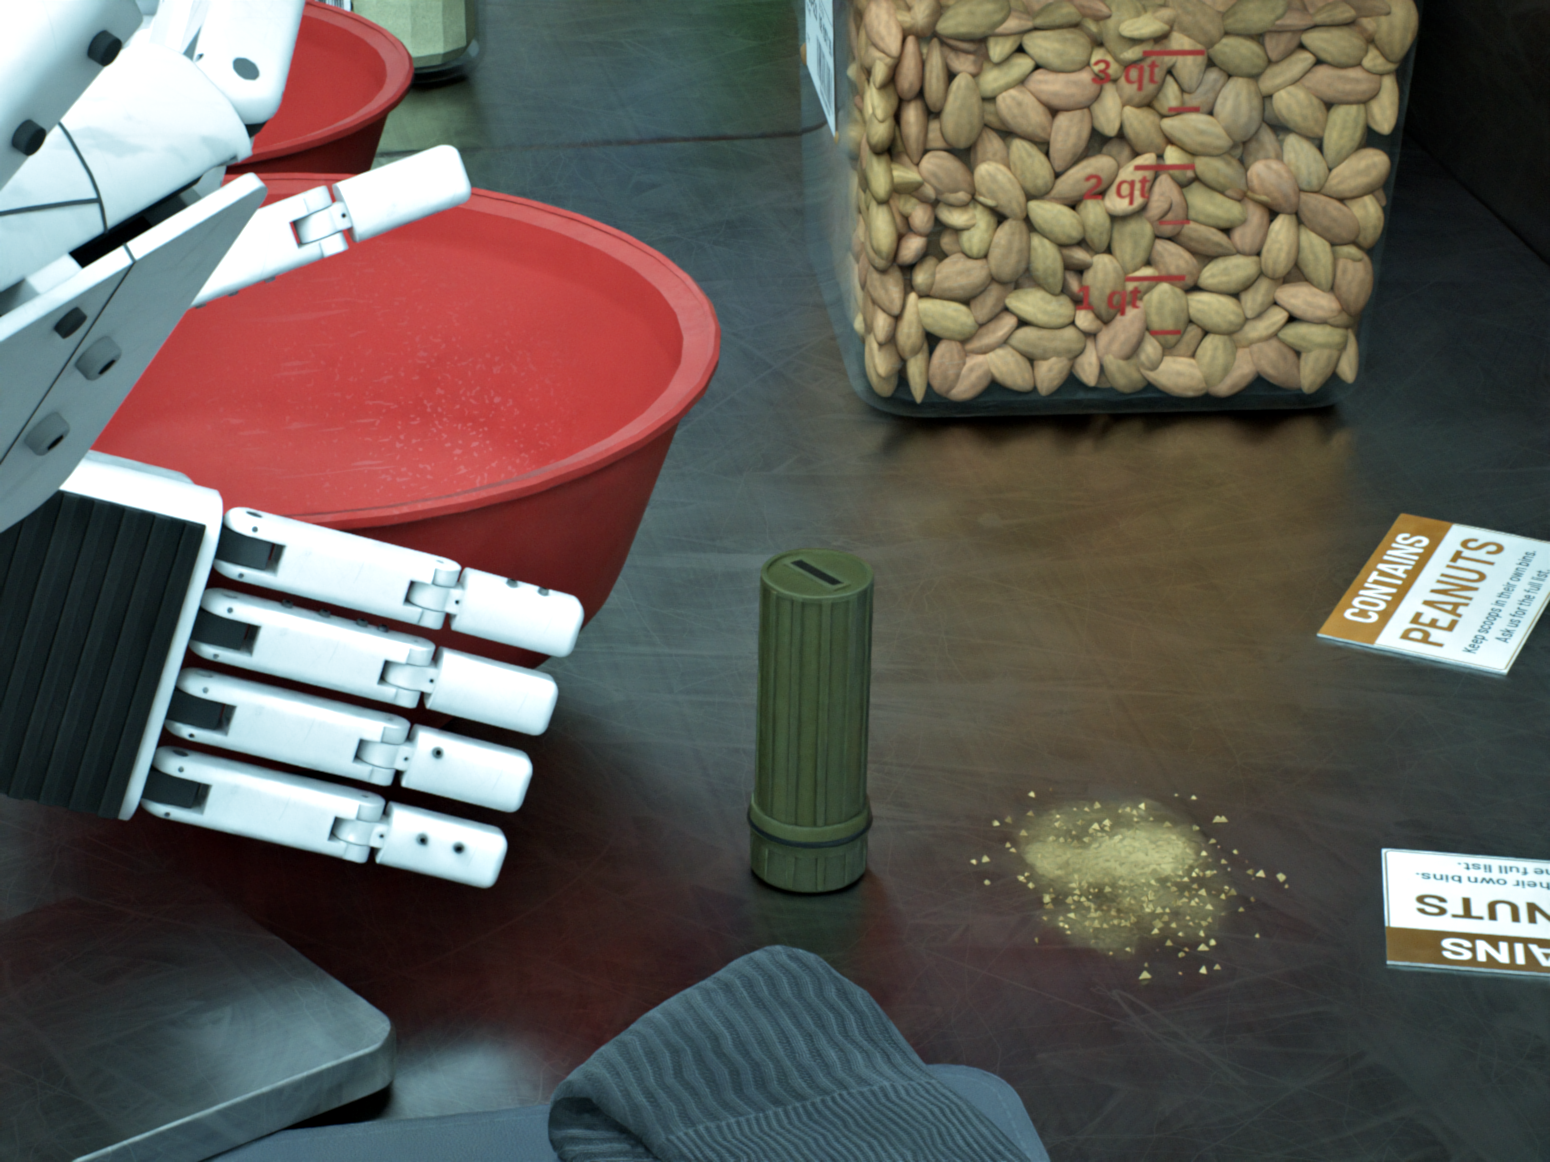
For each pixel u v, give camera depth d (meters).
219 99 0.498
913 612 1.093
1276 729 1.034
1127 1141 0.857
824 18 1.221
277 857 0.961
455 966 0.917
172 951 0.894
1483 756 1.023
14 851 0.961
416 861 0.900
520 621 0.887
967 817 0.987
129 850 0.963
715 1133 0.833
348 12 1.305
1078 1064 0.884
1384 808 0.996
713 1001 0.870
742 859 0.966
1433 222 1.389
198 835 0.970
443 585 0.882
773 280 1.322
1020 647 1.075
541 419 1.080
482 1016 0.897
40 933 0.901
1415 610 1.100
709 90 1.503
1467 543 1.141
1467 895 0.955
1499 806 0.999
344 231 1.100
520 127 1.459
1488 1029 0.902
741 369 1.251
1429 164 1.445
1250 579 1.118
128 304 0.492
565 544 0.951
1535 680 1.064
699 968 0.919
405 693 0.888
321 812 0.890
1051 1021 0.901
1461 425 1.223
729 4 1.604
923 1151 0.829
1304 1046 0.893
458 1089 0.870
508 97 1.490
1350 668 1.068
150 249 0.479
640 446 0.942
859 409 1.223
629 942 0.929
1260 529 1.149
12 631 0.849
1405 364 1.267
